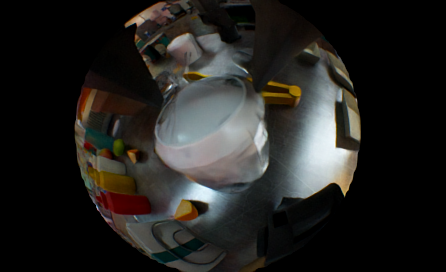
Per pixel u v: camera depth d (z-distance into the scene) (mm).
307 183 134
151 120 324
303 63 194
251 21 1039
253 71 71
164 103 322
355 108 87
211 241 155
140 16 1123
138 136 333
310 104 168
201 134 65
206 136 64
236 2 704
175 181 227
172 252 87
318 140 146
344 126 119
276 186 156
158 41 364
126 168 321
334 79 146
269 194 156
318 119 155
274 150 176
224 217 168
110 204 121
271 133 186
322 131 146
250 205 161
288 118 181
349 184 62
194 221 183
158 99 79
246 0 603
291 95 157
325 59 164
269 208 147
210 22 225
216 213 175
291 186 145
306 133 160
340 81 127
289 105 185
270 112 197
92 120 404
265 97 180
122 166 308
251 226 145
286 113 184
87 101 316
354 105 87
